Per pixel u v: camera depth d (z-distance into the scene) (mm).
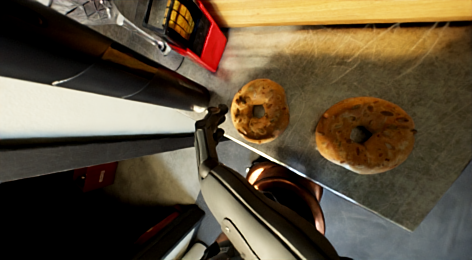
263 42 188
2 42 62
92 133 305
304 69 172
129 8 260
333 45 159
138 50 276
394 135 125
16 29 64
